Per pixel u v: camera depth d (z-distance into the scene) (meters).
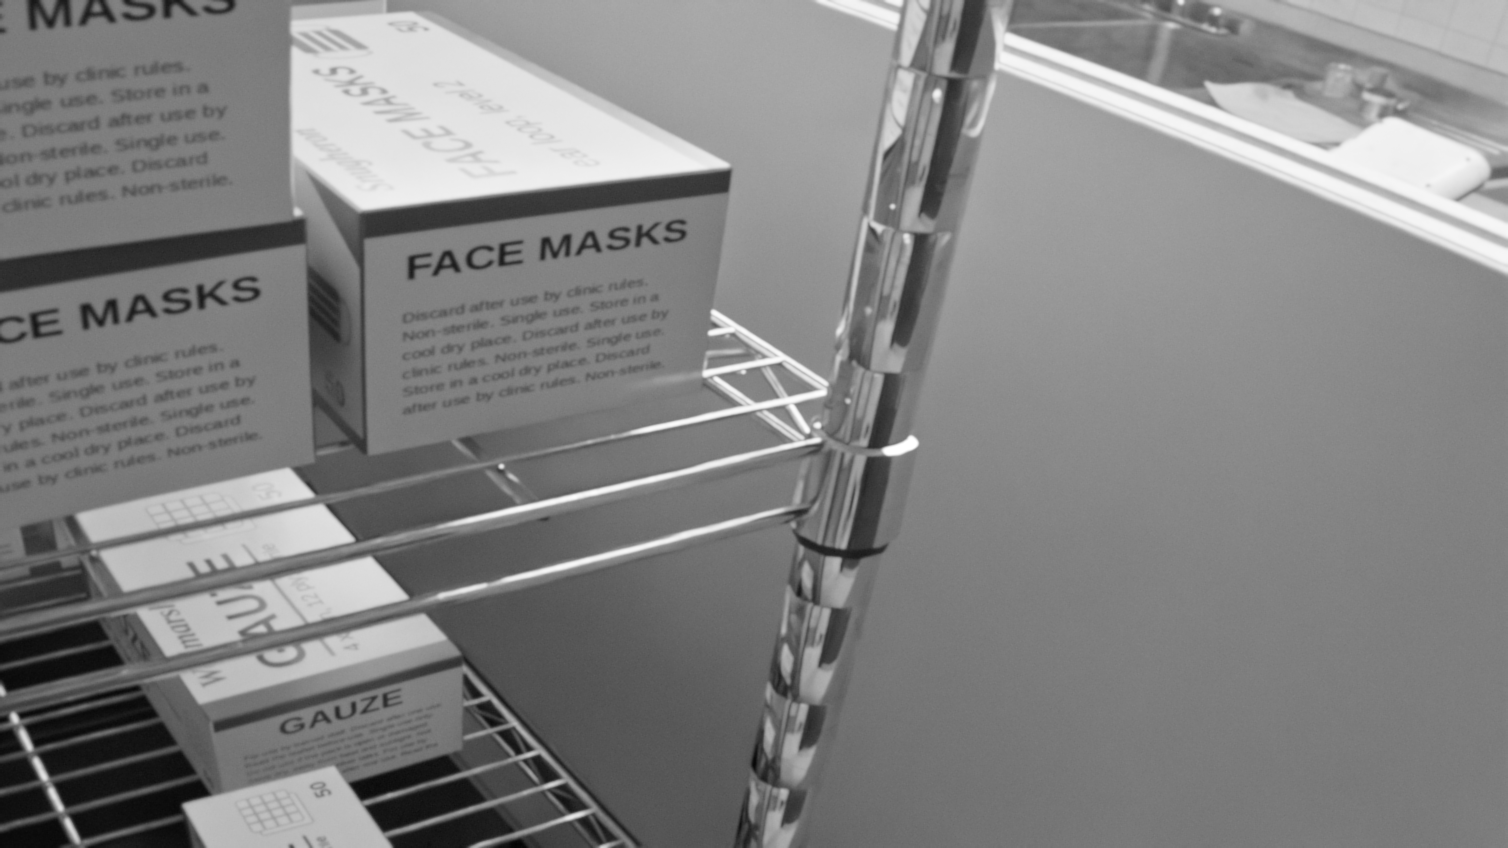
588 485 0.954
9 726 0.725
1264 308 0.515
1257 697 0.568
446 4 0.923
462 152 0.408
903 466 0.449
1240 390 0.534
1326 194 0.484
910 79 0.376
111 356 0.355
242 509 0.793
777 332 0.748
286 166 0.347
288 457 0.402
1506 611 0.471
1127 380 0.576
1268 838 0.582
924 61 0.371
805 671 0.500
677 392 0.458
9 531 0.809
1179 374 0.555
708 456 0.832
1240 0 3.314
